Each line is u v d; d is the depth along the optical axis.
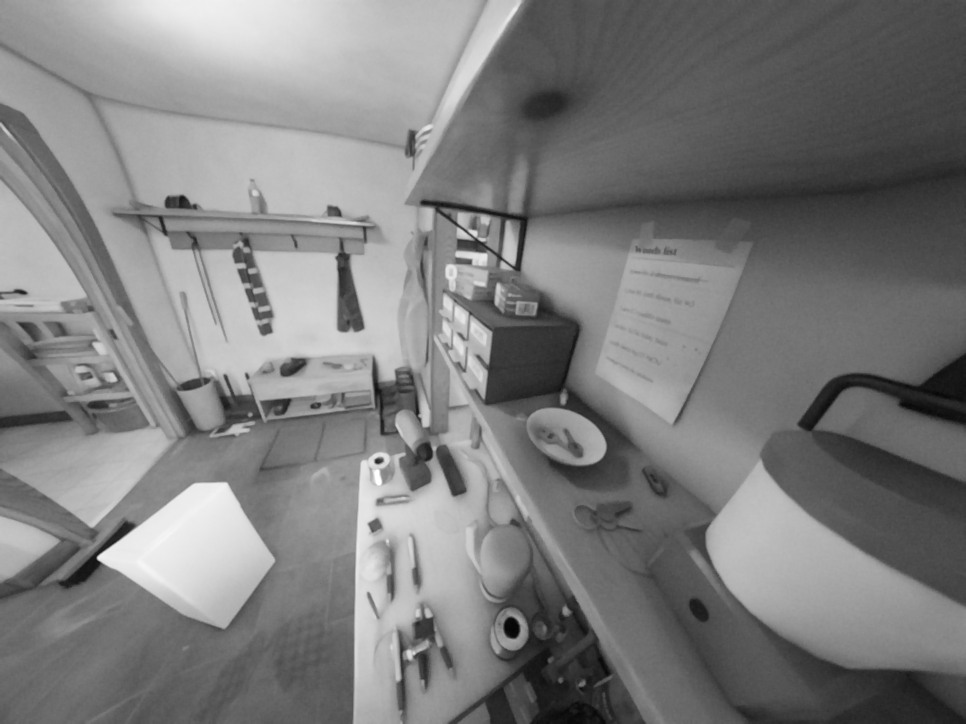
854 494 0.083
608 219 0.346
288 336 2.137
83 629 0.795
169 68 0.918
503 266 0.675
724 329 0.226
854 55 0.063
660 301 0.286
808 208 0.158
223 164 1.490
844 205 0.141
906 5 0.055
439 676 0.362
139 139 1.268
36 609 0.834
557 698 0.339
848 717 0.115
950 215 0.113
